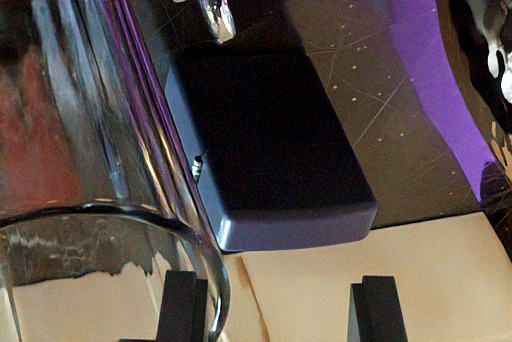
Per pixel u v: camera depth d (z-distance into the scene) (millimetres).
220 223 300
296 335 377
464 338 382
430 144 385
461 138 387
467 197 408
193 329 202
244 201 299
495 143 288
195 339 199
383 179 390
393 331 201
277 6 331
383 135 377
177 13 323
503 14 272
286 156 313
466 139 388
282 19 334
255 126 318
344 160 316
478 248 403
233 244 302
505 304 390
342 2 336
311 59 347
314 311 382
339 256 396
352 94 361
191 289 212
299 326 379
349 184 310
